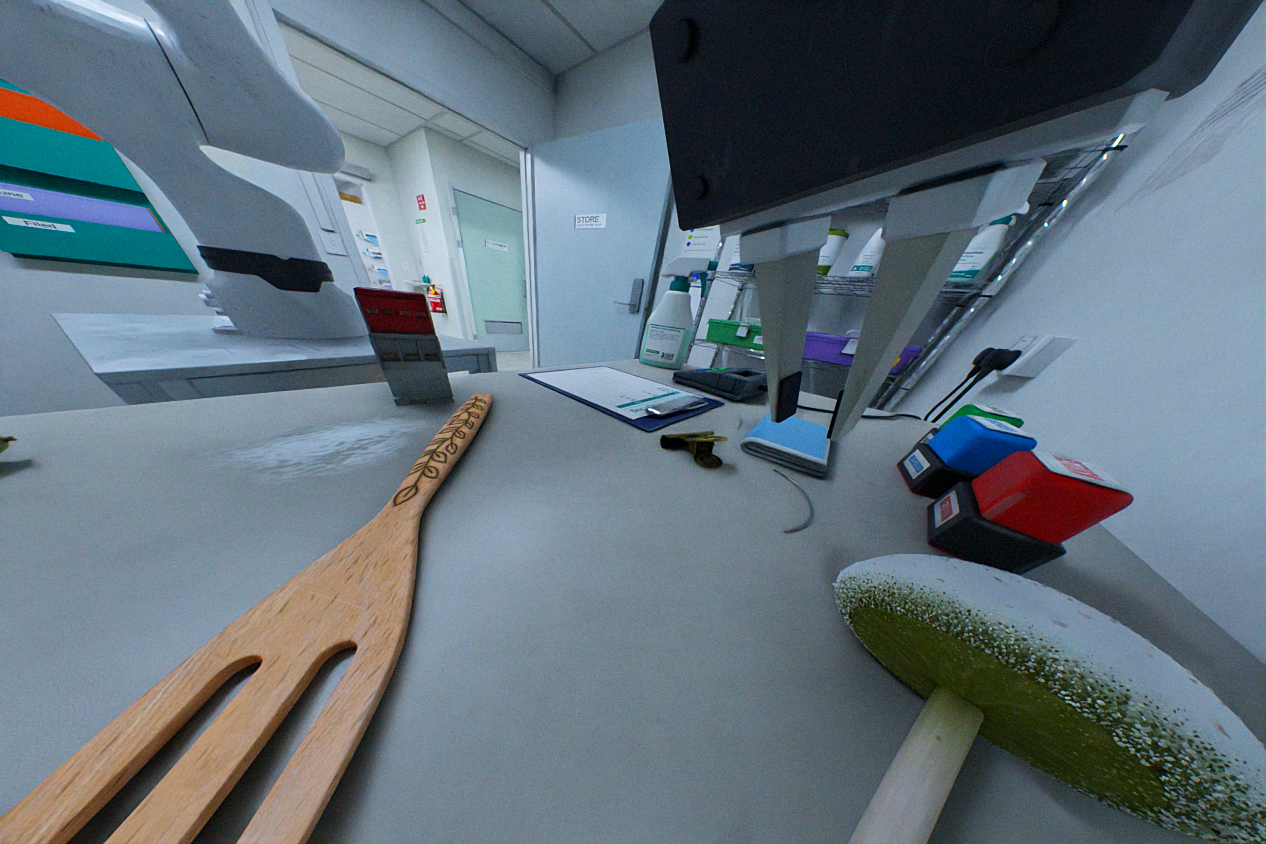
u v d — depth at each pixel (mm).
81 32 245
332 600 93
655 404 329
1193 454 185
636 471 199
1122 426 241
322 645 82
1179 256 308
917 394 952
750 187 69
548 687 84
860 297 1186
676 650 97
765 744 78
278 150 348
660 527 151
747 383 372
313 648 81
